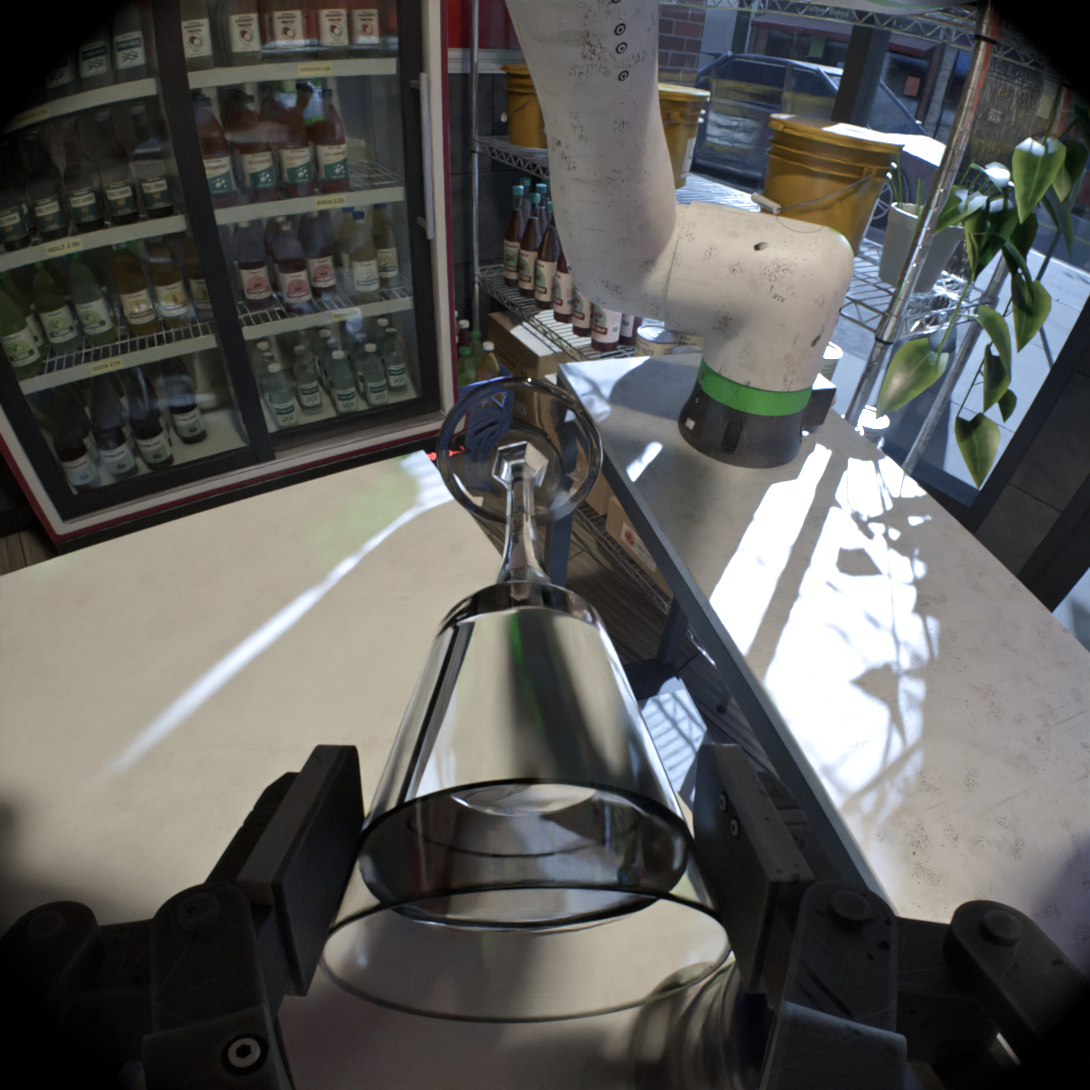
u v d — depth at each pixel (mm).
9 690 437
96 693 445
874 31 1149
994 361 904
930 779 423
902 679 490
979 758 437
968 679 493
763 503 653
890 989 59
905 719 461
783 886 78
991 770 429
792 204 977
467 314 2299
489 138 1747
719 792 101
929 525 646
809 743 442
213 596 528
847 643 515
